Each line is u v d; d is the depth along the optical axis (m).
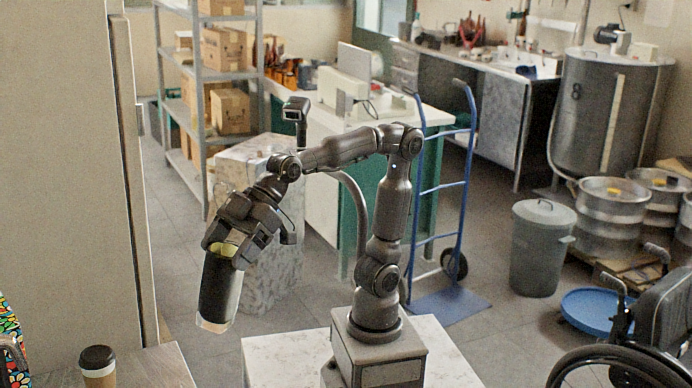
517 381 2.776
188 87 4.750
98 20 1.230
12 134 1.231
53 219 1.325
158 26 4.757
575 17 4.996
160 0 4.582
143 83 7.368
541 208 3.348
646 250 2.311
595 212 3.537
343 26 8.283
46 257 1.346
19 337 1.072
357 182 3.413
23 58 1.194
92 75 1.261
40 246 1.332
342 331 1.411
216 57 4.016
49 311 1.391
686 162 3.959
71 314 1.417
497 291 3.491
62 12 1.197
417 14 6.074
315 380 1.516
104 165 1.335
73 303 1.410
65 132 1.275
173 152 5.104
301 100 1.623
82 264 1.388
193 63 4.232
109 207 1.371
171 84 7.521
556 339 3.081
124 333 1.494
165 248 3.847
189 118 4.523
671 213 3.661
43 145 1.265
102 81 1.274
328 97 3.595
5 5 1.150
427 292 3.459
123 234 1.407
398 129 1.240
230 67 4.039
